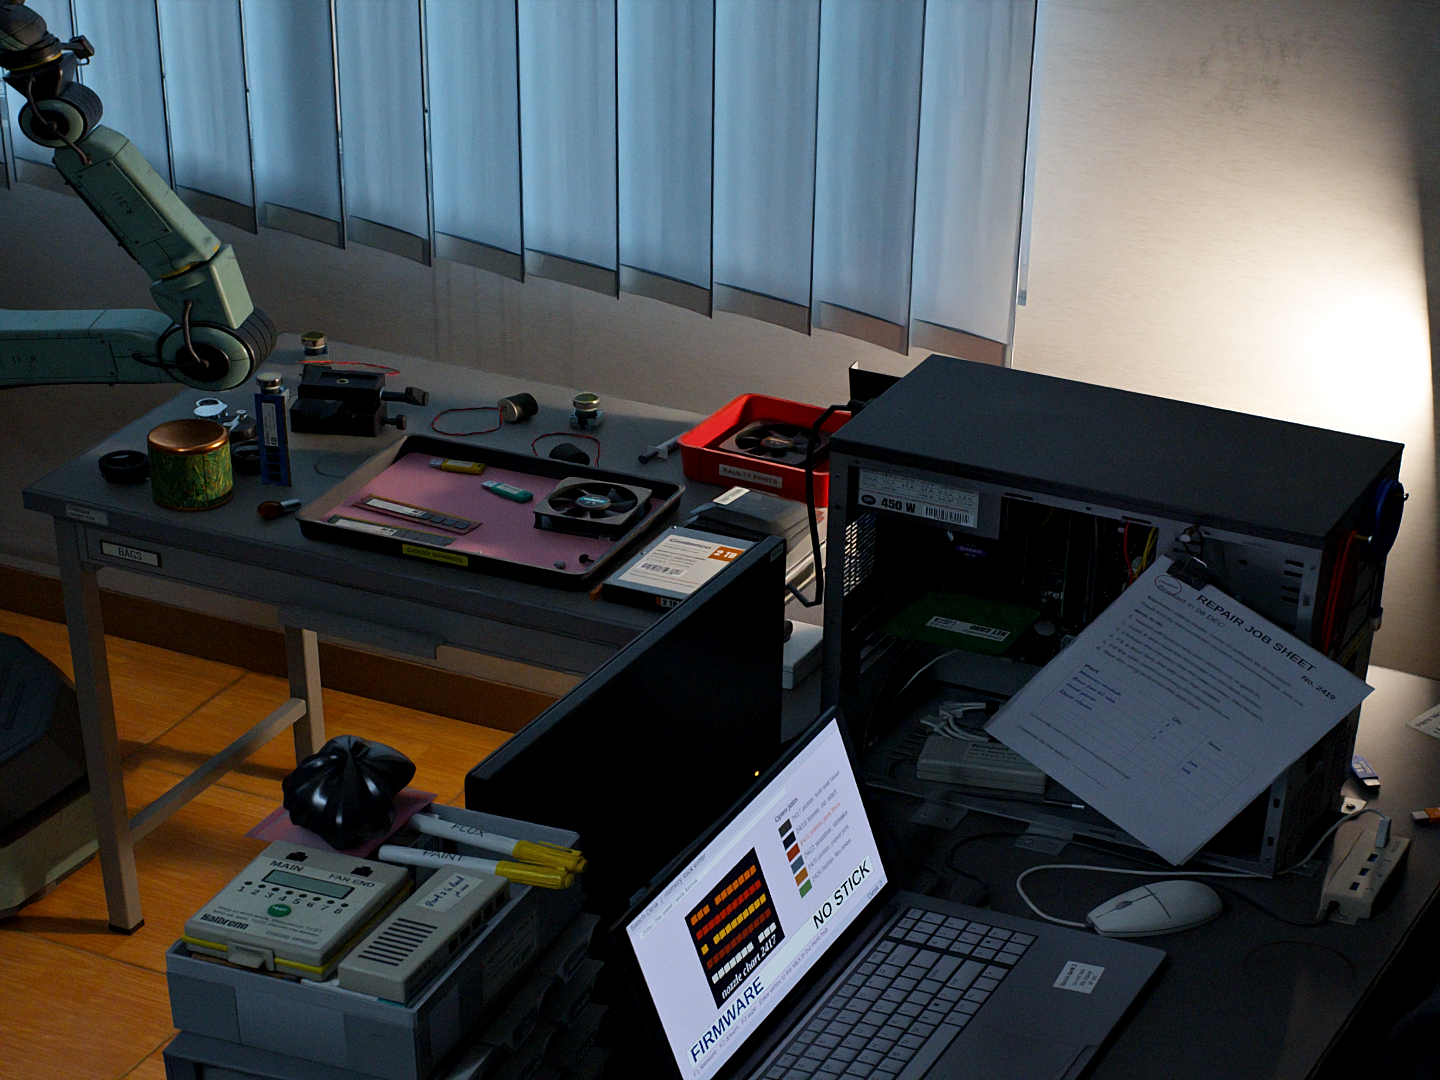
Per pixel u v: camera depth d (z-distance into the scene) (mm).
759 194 3718
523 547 3494
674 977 2605
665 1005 2594
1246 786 2889
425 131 3833
